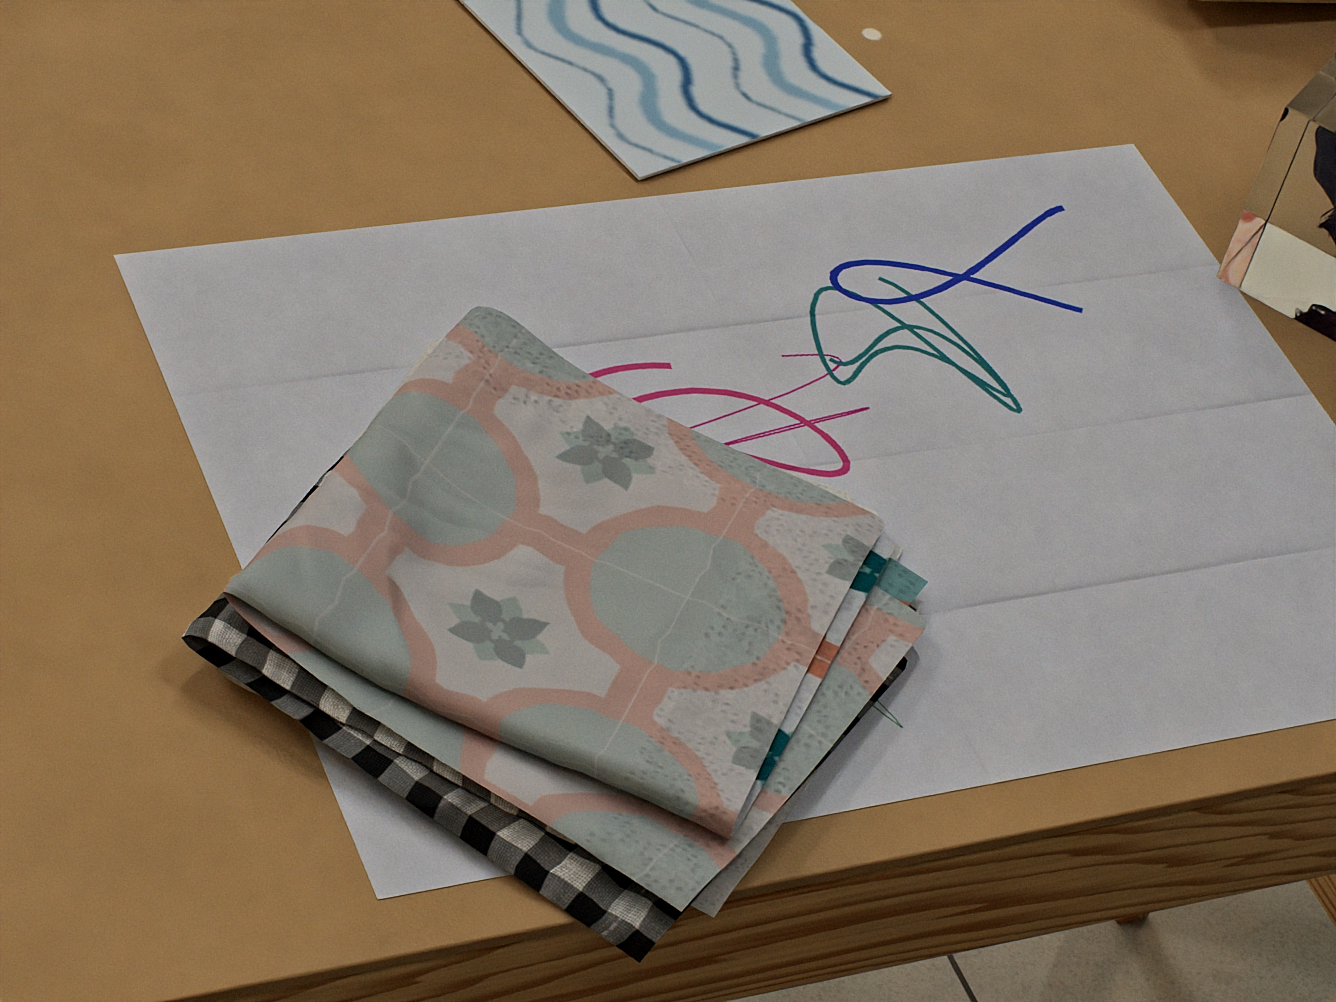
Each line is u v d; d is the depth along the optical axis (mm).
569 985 746
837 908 764
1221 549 851
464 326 831
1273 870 825
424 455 794
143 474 800
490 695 743
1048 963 1799
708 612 783
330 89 917
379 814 739
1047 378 886
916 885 770
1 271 841
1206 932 1835
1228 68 1002
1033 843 776
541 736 737
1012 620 819
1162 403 887
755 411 855
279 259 863
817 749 763
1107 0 1016
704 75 949
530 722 739
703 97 942
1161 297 919
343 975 711
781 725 764
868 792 770
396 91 922
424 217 886
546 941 730
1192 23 1016
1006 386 880
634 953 724
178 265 855
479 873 733
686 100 939
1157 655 819
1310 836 820
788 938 765
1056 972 1795
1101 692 807
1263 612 837
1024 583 829
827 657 782
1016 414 873
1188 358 902
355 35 936
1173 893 815
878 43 979
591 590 782
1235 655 824
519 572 781
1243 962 1824
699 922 747
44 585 769
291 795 739
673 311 877
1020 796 778
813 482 837
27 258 847
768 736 759
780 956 770
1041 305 907
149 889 714
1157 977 1806
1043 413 875
